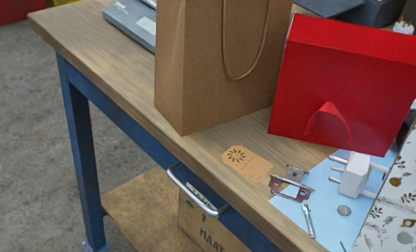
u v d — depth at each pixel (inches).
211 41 24.89
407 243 20.19
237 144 28.11
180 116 27.14
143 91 31.63
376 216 20.46
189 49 24.32
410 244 20.13
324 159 27.77
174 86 26.43
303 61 24.68
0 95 86.13
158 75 28.01
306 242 22.69
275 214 23.94
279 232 23.21
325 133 27.96
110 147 77.63
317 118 27.25
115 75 32.87
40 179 70.42
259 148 28.01
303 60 24.63
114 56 34.92
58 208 66.32
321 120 27.28
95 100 38.66
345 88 25.18
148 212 56.44
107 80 32.27
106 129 81.25
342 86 25.14
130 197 58.08
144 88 31.92
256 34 26.60
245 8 24.91
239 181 25.60
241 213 25.30
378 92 24.81
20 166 72.18
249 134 28.99
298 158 27.62
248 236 28.37
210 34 24.56
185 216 52.04
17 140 76.83
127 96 30.98
